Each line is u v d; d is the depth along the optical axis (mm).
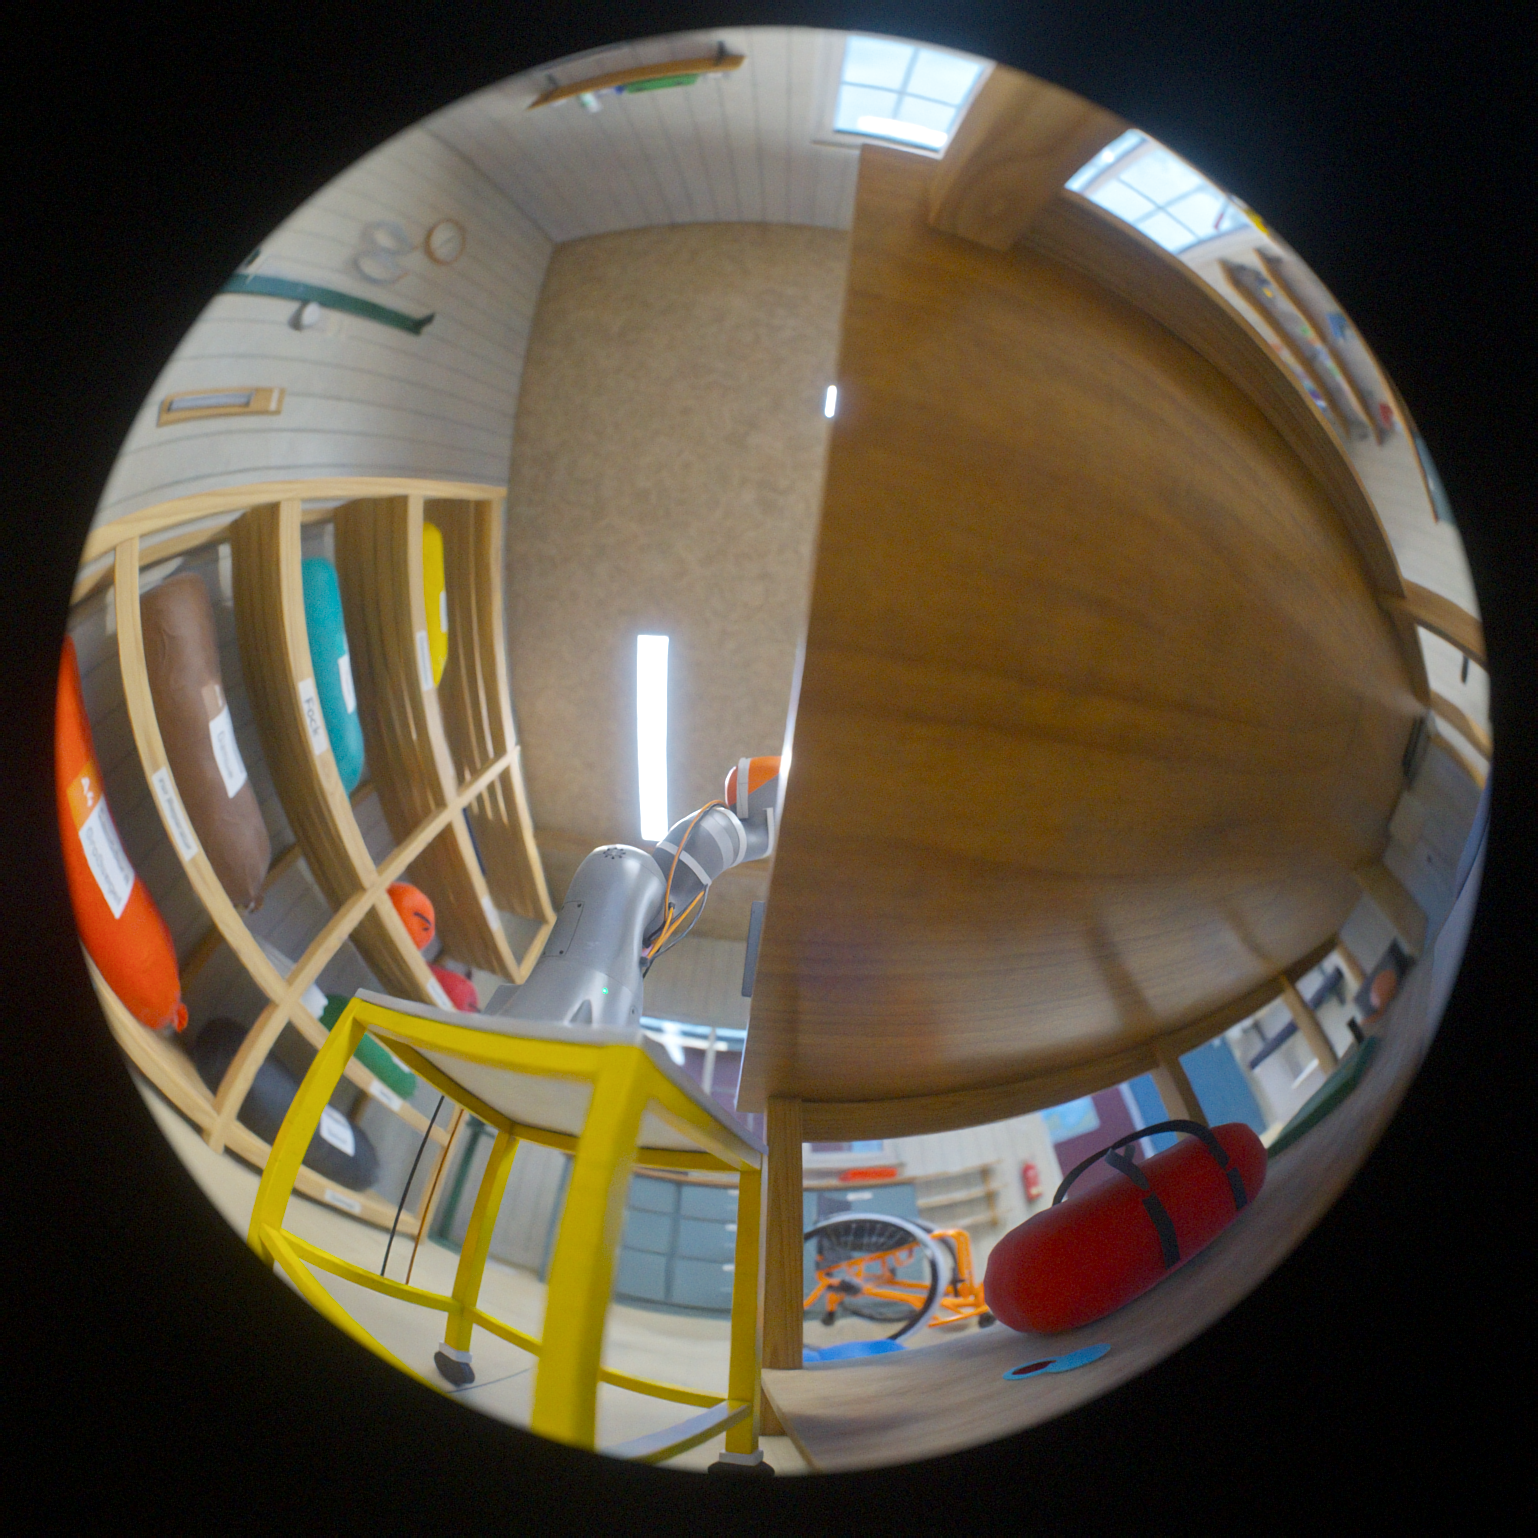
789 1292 323
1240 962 615
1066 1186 370
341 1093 852
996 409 237
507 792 1948
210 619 358
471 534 1412
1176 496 243
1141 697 332
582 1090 329
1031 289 177
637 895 616
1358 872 520
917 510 278
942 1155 1959
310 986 640
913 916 451
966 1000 535
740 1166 369
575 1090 331
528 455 2001
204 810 365
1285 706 320
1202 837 411
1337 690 294
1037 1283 174
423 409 1164
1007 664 326
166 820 221
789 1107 676
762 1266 265
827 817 393
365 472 1004
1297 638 277
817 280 1530
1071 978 529
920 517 280
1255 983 728
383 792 1409
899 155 109
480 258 858
